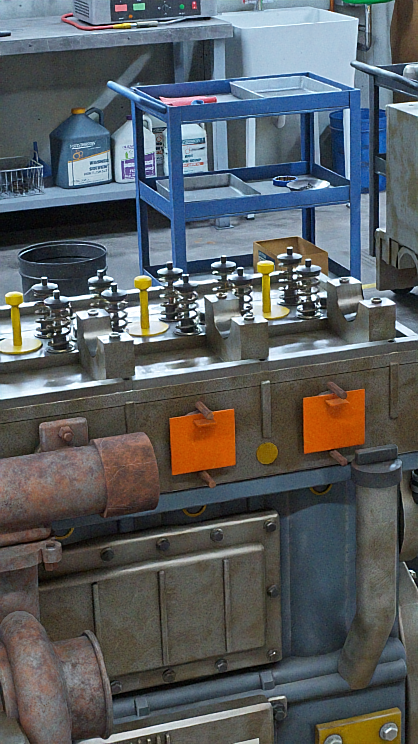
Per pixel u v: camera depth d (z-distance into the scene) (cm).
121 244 687.5
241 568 197.0
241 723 200.8
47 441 180.5
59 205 680.1
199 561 194.9
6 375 195.5
